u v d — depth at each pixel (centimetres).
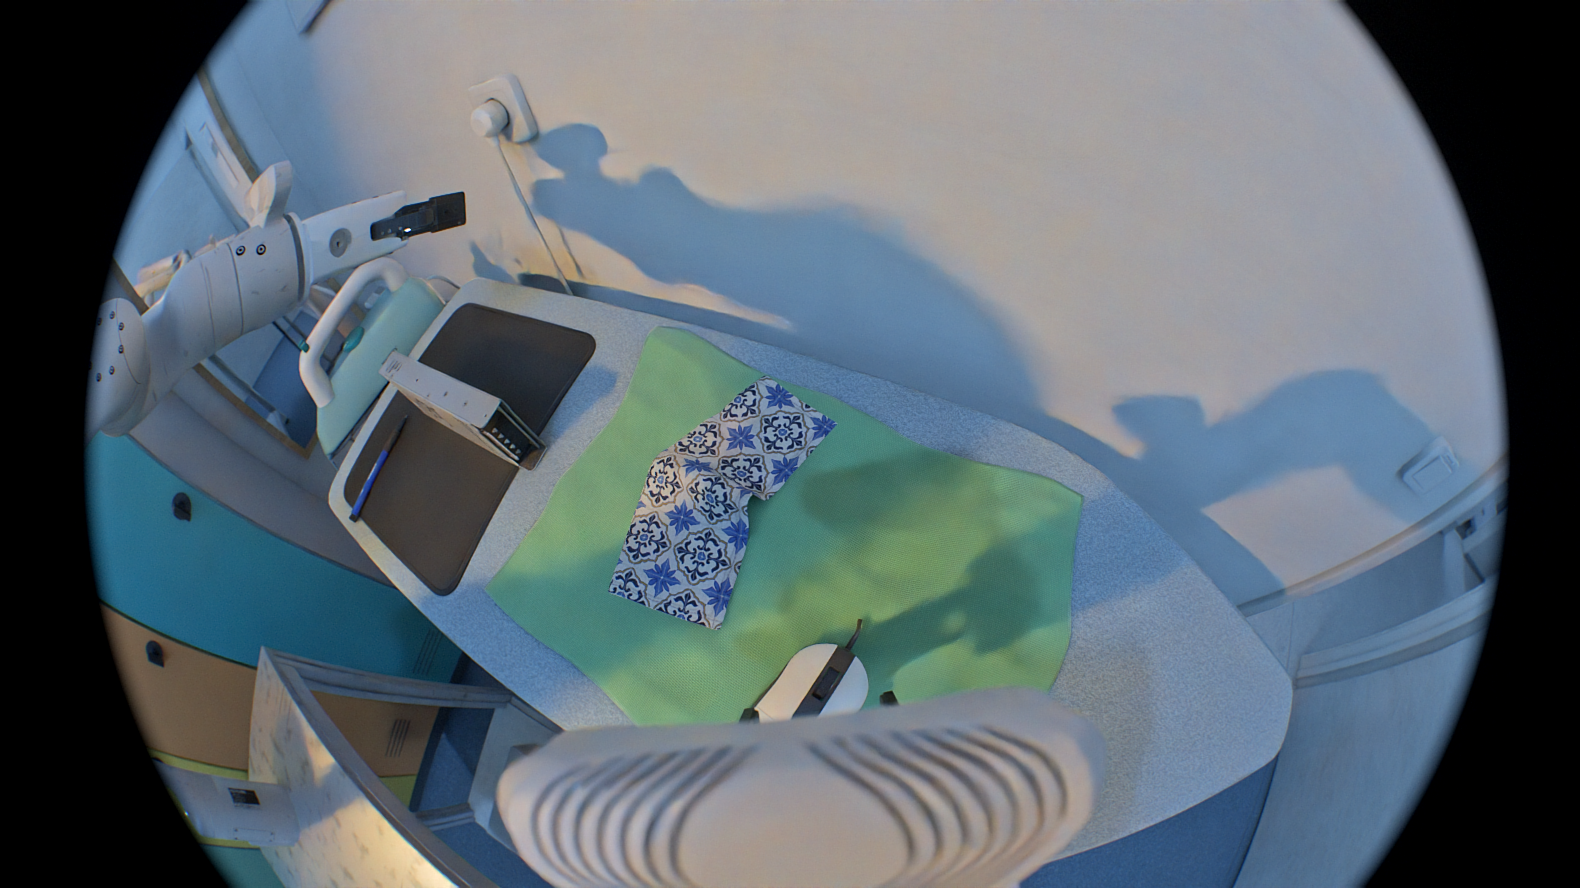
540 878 82.3
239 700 33.2
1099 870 75.1
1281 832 51.7
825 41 21.9
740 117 29.4
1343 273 14.4
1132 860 74.1
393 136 38.5
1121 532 33.3
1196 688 26.5
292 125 36.0
